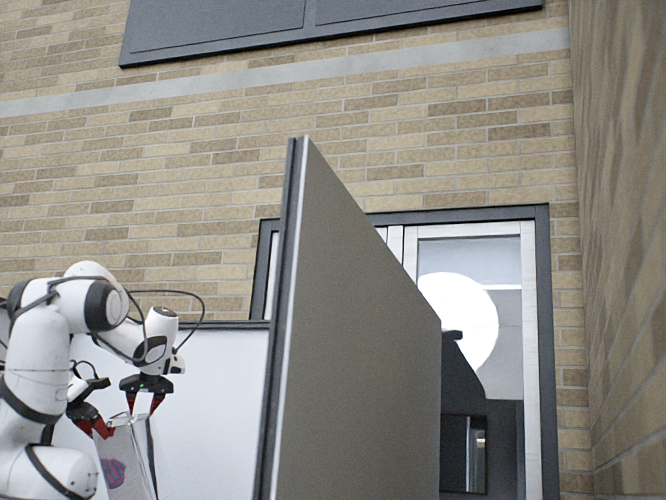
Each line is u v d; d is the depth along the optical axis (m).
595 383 1.766
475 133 2.588
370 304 1.410
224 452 2.345
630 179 0.879
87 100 3.287
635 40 0.785
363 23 2.889
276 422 0.947
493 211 2.477
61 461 1.160
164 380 1.834
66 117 3.293
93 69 3.346
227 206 2.828
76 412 1.828
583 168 1.967
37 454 1.176
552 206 2.400
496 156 2.529
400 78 2.775
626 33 0.866
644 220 0.765
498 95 2.611
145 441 1.857
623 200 0.968
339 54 2.911
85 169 3.142
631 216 0.882
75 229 3.041
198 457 2.370
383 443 1.468
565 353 2.222
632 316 0.910
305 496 1.019
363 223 1.383
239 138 2.927
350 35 2.919
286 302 1.004
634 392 0.918
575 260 2.312
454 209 2.527
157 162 3.023
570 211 2.374
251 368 2.418
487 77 2.652
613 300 1.177
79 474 1.156
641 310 0.817
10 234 3.152
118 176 3.066
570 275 2.301
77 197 3.100
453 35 2.765
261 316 2.626
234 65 3.073
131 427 1.831
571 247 2.331
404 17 2.833
